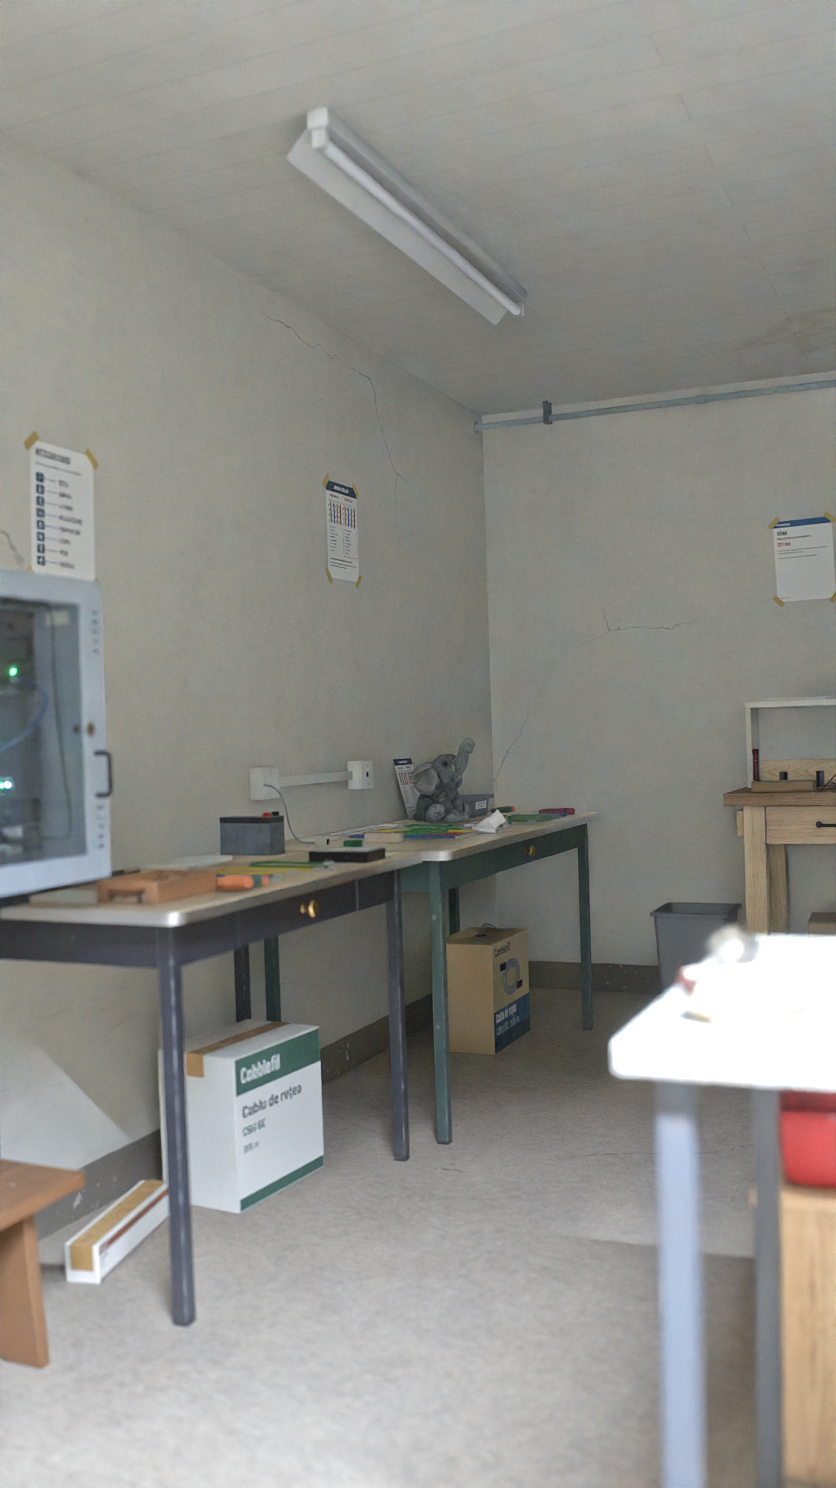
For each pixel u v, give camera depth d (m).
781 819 4.163
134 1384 2.010
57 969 2.706
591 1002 4.370
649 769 4.917
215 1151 2.776
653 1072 1.110
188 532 3.209
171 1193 2.217
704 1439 1.798
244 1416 1.905
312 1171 3.001
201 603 3.256
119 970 2.902
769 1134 1.600
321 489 3.873
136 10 2.177
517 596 5.118
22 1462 1.784
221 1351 2.118
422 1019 4.456
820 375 4.640
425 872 3.199
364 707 4.105
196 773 3.214
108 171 2.813
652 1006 4.697
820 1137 1.686
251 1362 2.077
